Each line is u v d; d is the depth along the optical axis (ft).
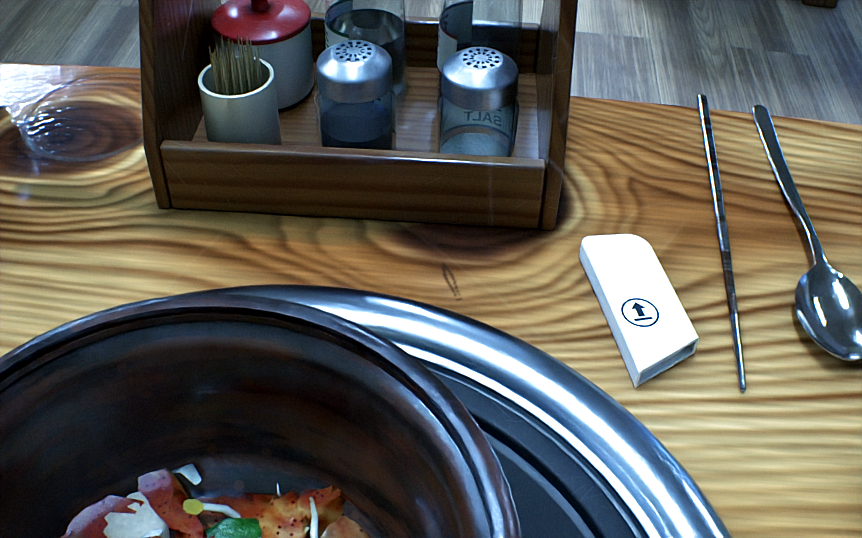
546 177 1.413
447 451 0.830
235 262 1.427
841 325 1.336
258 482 1.015
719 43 6.467
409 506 0.932
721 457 1.178
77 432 0.940
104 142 1.647
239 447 1.015
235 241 1.461
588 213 1.522
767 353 1.307
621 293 1.339
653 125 1.706
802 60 6.347
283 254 1.441
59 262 1.421
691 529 1.078
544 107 1.511
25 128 1.676
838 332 1.327
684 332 1.284
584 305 1.372
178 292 1.379
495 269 1.424
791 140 1.685
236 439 1.011
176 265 1.420
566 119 1.369
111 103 1.737
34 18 6.637
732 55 6.353
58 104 1.736
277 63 1.589
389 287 1.393
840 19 6.827
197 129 1.626
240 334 0.928
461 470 0.814
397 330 1.310
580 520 1.134
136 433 0.984
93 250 1.442
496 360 1.269
